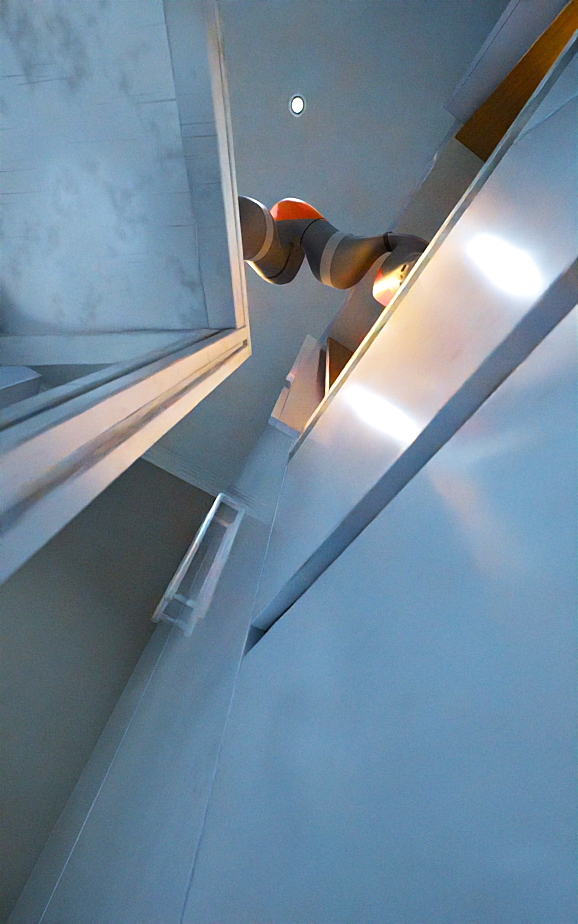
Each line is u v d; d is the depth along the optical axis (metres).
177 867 0.219
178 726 0.382
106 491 2.097
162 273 0.417
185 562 1.006
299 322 2.048
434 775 0.106
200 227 0.359
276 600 0.325
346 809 0.128
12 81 0.349
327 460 0.409
